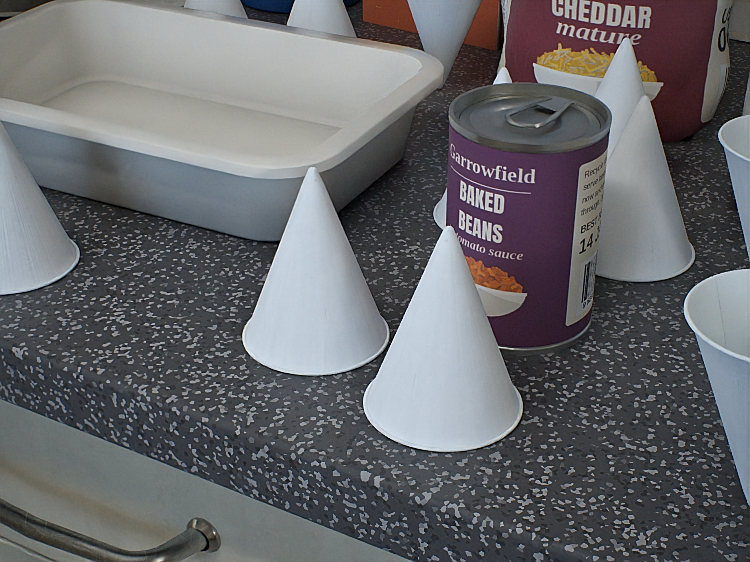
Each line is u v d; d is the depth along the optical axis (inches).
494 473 21.16
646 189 26.35
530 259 23.22
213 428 22.48
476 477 21.07
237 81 34.14
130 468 26.77
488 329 21.84
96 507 28.00
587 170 22.73
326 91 33.03
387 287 26.41
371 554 24.15
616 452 21.67
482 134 22.46
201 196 27.88
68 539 26.05
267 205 27.24
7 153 25.76
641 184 26.33
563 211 22.86
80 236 28.27
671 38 31.19
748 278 19.90
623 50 29.13
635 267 26.62
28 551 30.26
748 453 19.39
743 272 19.87
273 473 22.19
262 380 23.47
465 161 22.94
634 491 20.78
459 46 35.03
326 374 23.59
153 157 27.84
